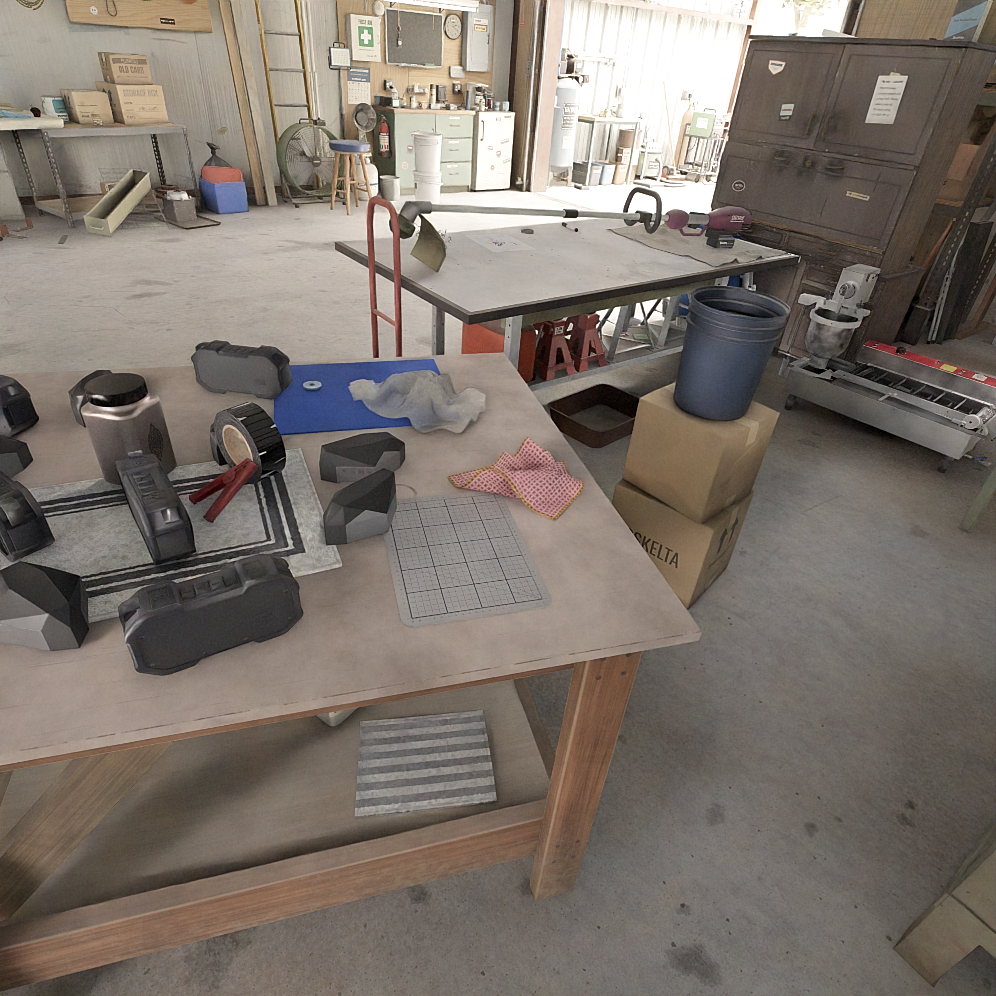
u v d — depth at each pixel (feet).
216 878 3.550
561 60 26.479
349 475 3.687
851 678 6.161
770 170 12.063
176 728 2.371
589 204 26.205
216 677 2.536
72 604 2.545
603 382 11.541
